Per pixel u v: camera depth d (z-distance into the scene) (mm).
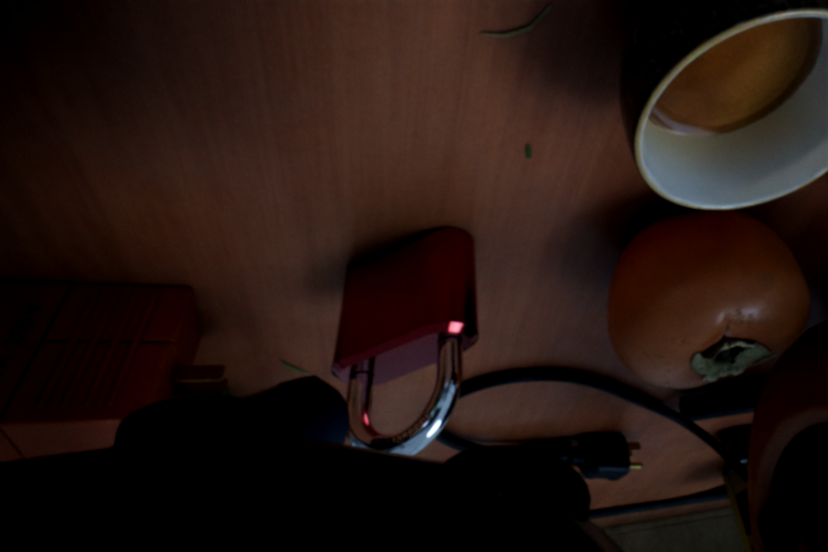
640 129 130
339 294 246
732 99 165
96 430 187
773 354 224
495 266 252
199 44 152
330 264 230
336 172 194
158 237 201
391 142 189
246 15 149
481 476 62
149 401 193
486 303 273
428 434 182
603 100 193
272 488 56
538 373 332
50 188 177
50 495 50
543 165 211
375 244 226
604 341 326
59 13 140
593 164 215
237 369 275
